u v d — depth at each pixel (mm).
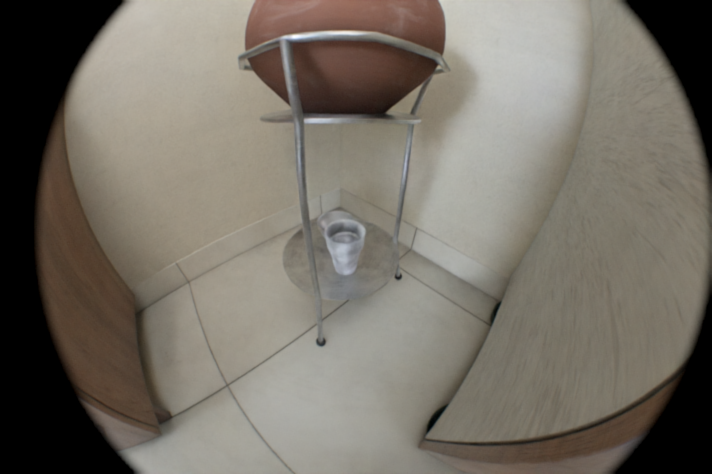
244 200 569
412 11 122
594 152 166
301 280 395
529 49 234
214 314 434
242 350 378
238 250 619
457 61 359
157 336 313
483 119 396
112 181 199
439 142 502
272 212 675
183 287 472
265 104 469
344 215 538
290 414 286
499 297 553
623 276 62
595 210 137
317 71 166
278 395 314
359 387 358
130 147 217
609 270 82
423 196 614
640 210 56
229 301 479
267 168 583
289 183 676
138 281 331
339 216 543
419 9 122
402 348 441
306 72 167
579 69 178
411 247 734
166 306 399
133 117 189
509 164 401
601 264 97
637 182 62
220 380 301
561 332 113
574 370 67
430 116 483
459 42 326
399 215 465
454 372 389
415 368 400
